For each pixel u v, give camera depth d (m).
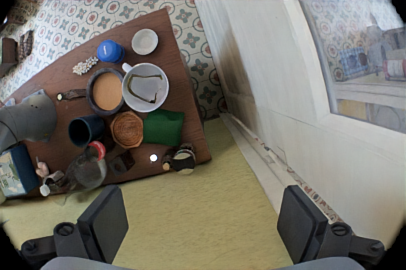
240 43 0.495
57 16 1.284
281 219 0.102
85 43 0.517
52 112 0.534
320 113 0.223
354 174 0.158
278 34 0.258
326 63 0.210
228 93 1.205
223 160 0.571
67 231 0.061
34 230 0.346
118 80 0.521
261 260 0.196
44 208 0.499
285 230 0.094
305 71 0.222
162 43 0.522
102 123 0.533
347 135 0.166
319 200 1.572
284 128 0.363
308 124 0.256
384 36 1.289
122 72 0.535
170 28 0.515
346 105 1.420
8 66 1.215
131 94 0.491
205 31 1.272
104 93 0.527
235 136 0.744
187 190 0.450
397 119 1.002
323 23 1.308
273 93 0.372
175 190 0.466
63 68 0.529
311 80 0.219
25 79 1.377
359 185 0.150
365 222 0.135
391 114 1.072
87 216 0.069
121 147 0.571
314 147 0.250
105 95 0.528
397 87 0.630
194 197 0.409
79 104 0.549
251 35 0.382
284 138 0.378
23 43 1.282
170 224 0.330
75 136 0.483
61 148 0.574
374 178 0.124
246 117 0.760
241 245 0.235
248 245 0.230
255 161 0.476
